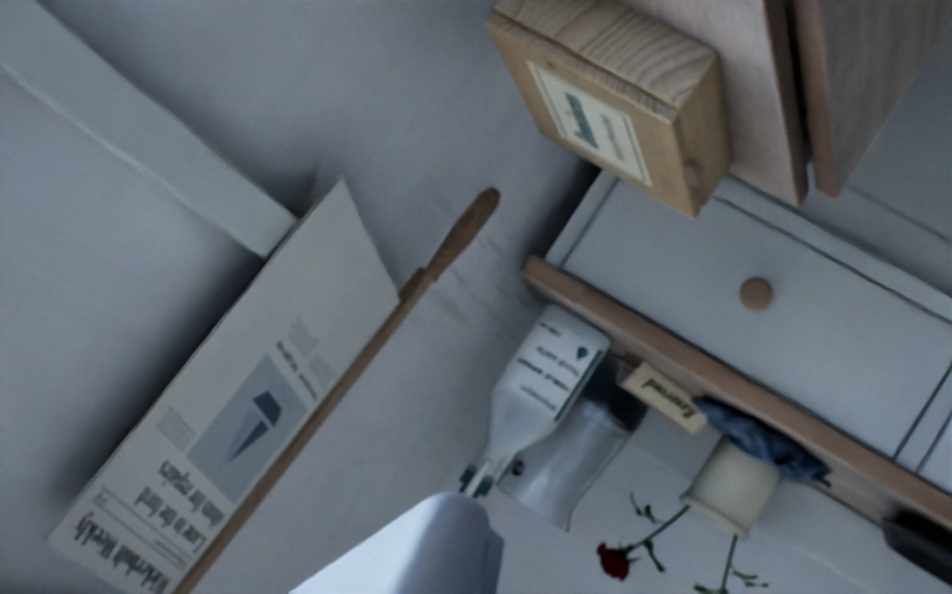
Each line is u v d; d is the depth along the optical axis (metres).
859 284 1.636
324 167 1.275
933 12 1.226
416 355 1.661
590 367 1.764
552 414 1.753
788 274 1.656
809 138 1.183
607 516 2.053
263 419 1.335
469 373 1.832
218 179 1.092
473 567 0.059
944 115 1.682
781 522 1.959
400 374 1.651
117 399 1.191
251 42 1.093
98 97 0.934
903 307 1.620
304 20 1.136
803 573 1.979
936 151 1.675
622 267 1.700
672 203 1.261
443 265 1.463
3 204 0.959
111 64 0.929
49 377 1.098
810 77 1.056
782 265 1.660
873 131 1.271
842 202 1.681
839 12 0.985
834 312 1.635
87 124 0.938
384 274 1.385
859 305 1.631
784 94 1.067
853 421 1.603
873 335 1.620
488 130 1.514
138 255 1.113
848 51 1.058
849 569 1.926
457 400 1.846
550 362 1.753
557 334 1.757
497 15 1.084
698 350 1.647
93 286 1.085
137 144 0.991
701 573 2.008
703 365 1.641
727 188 1.694
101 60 0.918
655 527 2.035
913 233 1.655
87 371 1.135
